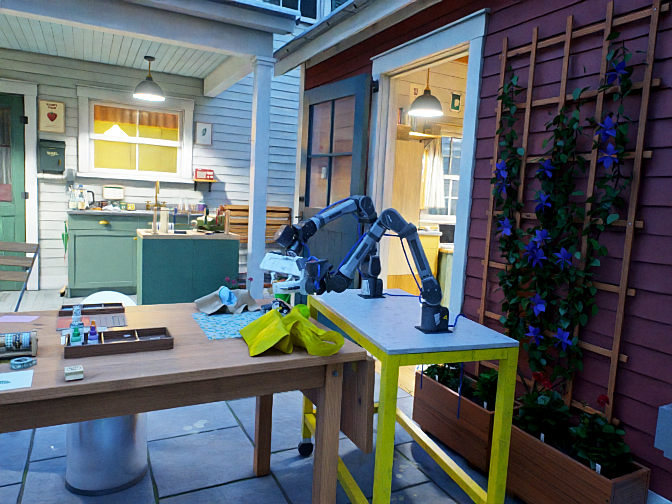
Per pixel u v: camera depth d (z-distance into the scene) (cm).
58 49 488.8
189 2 353.2
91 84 532.1
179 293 411.4
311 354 139.2
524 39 224.8
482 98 249.6
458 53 273.1
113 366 122.0
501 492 157.9
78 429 185.3
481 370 249.8
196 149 590.9
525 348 217.6
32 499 183.2
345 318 171.2
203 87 585.4
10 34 446.5
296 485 200.9
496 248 241.0
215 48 386.0
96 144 813.2
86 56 510.1
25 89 502.3
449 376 247.6
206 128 591.6
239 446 229.0
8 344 123.2
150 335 145.9
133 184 563.0
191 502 186.4
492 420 210.7
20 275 270.5
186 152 583.8
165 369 121.8
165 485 196.0
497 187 233.9
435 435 242.1
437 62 291.0
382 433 140.8
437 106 429.5
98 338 139.4
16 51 498.3
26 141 508.1
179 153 591.0
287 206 653.1
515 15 229.9
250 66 436.3
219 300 184.9
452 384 236.8
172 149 868.6
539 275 211.1
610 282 188.1
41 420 113.0
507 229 223.3
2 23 415.9
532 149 221.0
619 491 163.5
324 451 148.6
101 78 535.6
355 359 143.9
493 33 242.6
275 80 624.9
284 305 184.0
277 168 640.3
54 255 535.0
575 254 195.5
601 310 192.1
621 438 173.1
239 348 141.1
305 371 143.2
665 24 170.2
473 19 251.5
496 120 235.9
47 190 524.7
